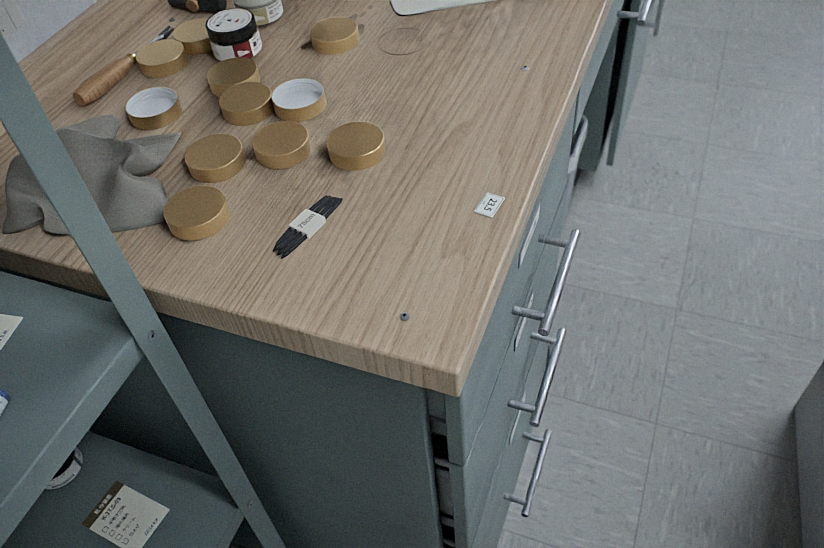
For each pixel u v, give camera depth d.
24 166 0.724
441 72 0.843
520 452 1.209
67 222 0.511
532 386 1.151
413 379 0.592
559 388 1.504
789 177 1.873
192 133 0.802
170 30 0.939
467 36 0.892
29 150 0.467
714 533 1.279
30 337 0.621
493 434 0.845
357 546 1.015
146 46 0.904
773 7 2.432
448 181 0.713
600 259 1.736
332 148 0.734
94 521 0.879
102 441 0.955
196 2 0.976
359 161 0.727
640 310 1.623
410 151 0.749
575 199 1.883
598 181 1.922
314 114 0.801
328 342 0.599
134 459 0.933
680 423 1.428
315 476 0.872
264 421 0.803
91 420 0.587
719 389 1.472
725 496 1.322
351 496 0.876
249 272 0.651
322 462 0.830
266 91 0.814
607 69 1.620
